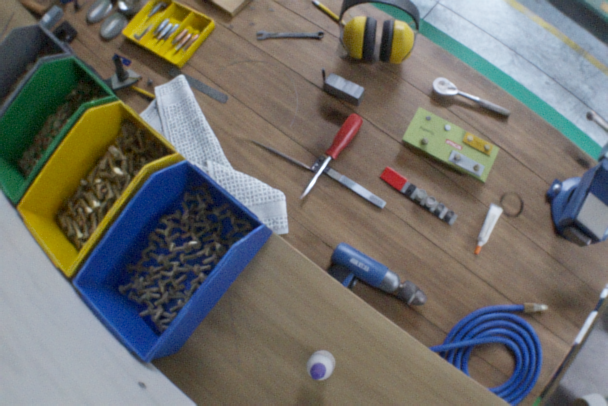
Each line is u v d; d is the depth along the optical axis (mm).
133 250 420
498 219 773
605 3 1677
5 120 410
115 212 370
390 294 748
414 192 790
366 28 772
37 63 421
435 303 740
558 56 1850
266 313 412
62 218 431
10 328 218
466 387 383
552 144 805
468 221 775
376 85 852
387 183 800
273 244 429
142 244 431
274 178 812
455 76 851
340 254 731
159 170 401
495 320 725
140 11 910
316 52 878
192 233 423
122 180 437
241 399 389
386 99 844
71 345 269
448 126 788
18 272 288
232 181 785
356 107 842
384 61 827
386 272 723
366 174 806
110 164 444
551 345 704
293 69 870
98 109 409
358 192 789
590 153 1712
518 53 1858
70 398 212
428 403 381
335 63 870
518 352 696
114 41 921
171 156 405
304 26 897
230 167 810
